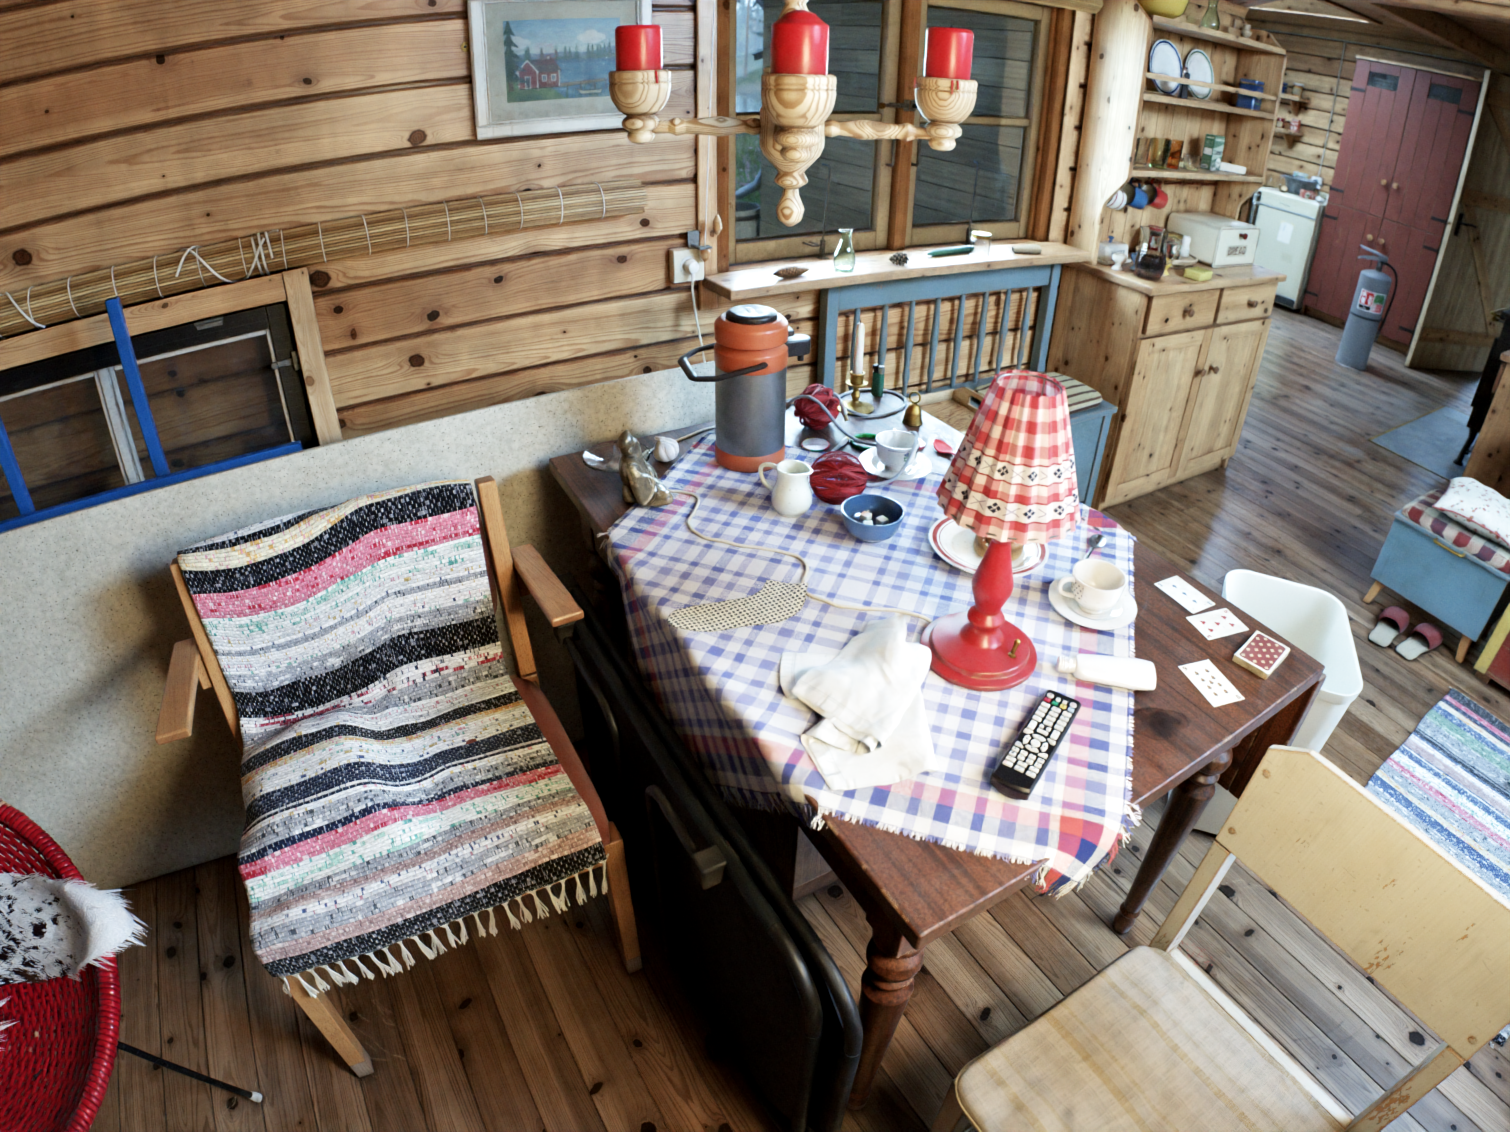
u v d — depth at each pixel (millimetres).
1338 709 1419
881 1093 1279
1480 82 3853
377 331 1780
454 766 1260
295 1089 1214
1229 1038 926
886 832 883
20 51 1123
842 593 1252
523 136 1740
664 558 1324
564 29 1635
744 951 1095
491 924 1175
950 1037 1364
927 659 1089
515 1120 1217
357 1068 1232
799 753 980
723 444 1555
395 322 1792
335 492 1519
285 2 1340
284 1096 1199
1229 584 1754
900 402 1863
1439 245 4454
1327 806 821
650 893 1568
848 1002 882
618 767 1324
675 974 1434
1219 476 3222
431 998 1398
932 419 1789
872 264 2253
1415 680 2143
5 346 1252
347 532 1292
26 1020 924
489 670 1468
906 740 978
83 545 1298
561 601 1329
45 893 995
